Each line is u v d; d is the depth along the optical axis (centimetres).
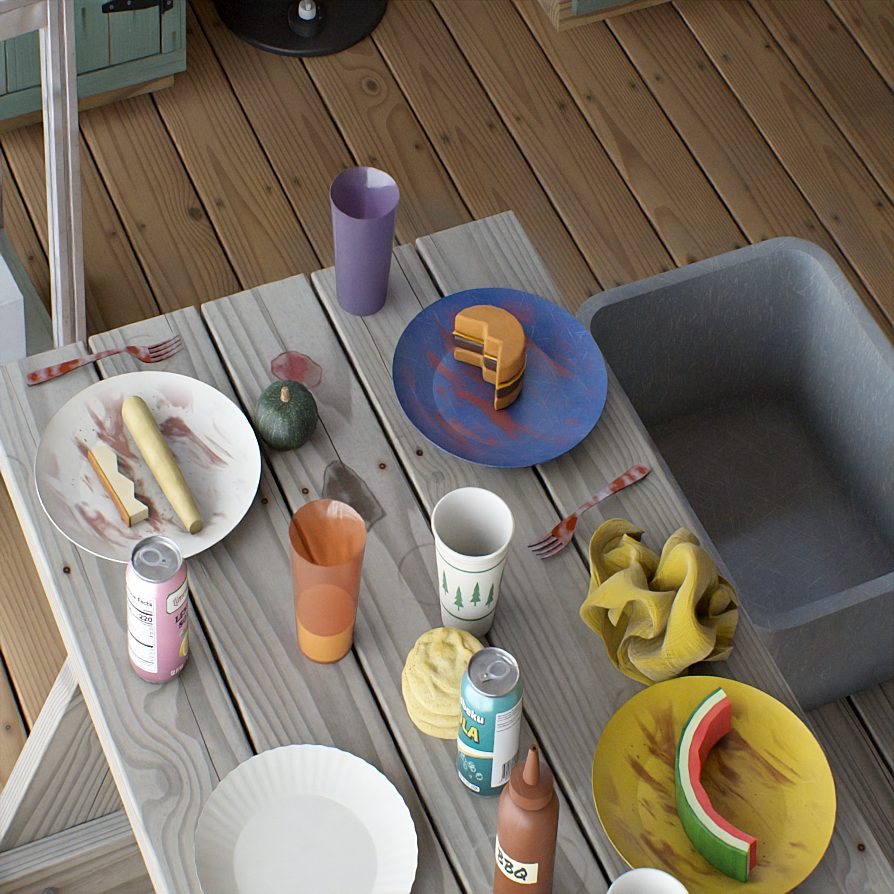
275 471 310.0
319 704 287.6
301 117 478.9
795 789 282.4
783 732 286.3
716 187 473.2
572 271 456.6
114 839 321.1
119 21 462.2
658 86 490.5
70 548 299.9
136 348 320.0
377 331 325.5
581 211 466.7
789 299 364.1
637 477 311.3
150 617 281.9
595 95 487.7
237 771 278.7
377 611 296.5
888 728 333.4
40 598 402.6
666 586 294.0
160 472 304.1
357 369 321.6
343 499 307.0
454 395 318.4
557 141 478.6
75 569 298.0
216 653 292.2
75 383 316.8
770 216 468.8
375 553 302.0
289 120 478.2
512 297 327.5
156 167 467.9
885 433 349.5
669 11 505.3
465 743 277.0
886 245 465.7
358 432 314.2
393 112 481.3
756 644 296.5
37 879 318.3
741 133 483.1
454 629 289.4
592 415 315.2
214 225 459.5
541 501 308.7
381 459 311.6
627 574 292.6
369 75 487.8
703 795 276.9
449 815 279.0
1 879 316.3
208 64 487.1
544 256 458.6
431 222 462.7
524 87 488.0
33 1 370.9
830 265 359.3
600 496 307.9
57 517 299.9
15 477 306.5
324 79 486.3
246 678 289.3
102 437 310.7
